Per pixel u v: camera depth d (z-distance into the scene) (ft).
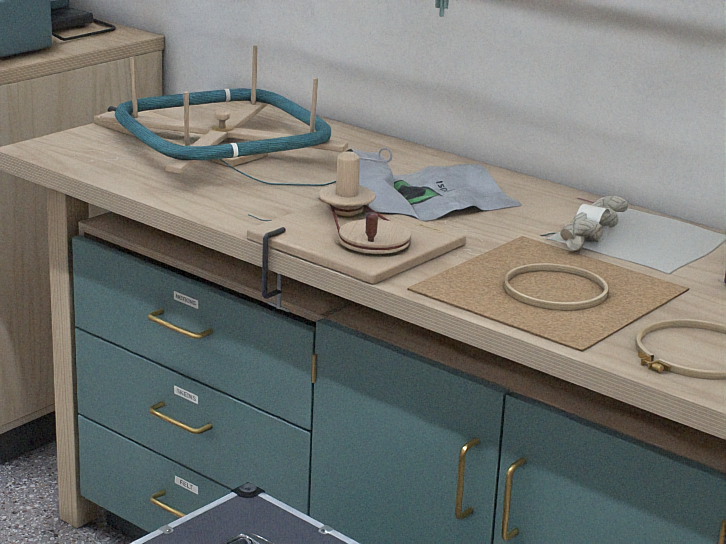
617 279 7.412
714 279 7.500
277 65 9.976
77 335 9.230
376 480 7.878
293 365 8.050
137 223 9.032
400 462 7.728
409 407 7.581
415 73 9.244
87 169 8.657
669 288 7.333
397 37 9.259
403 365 7.529
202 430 8.573
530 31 8.621
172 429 8.875
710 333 6.891
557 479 7.087
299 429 8.158
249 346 8.237
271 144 8.540
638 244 7.903
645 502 6.793
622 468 6.824
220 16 10.194
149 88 10.612
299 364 8.018
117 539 9.735
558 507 7.130
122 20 10.843
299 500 8.315
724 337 6.856
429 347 7.587
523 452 7.177
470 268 7.466
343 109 9.705
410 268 7.468
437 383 7.414
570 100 8.573
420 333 7.739
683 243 7.944
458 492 7.346
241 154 8.467
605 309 7.063
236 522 7.700
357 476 7.963
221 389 8.488
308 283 7.520
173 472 8.981
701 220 8.239
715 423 6.204
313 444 8.117
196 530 7.616
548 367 6.685
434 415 7.485
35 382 10.539
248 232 7.711
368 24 9.379
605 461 6.876
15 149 8.938
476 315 6.969
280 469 8.348
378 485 7.879
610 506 6.928
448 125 9.188
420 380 7.482
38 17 9.877
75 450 9.615
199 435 8.727
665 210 8.367
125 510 9.402
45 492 10.233
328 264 7.403
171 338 8.652
